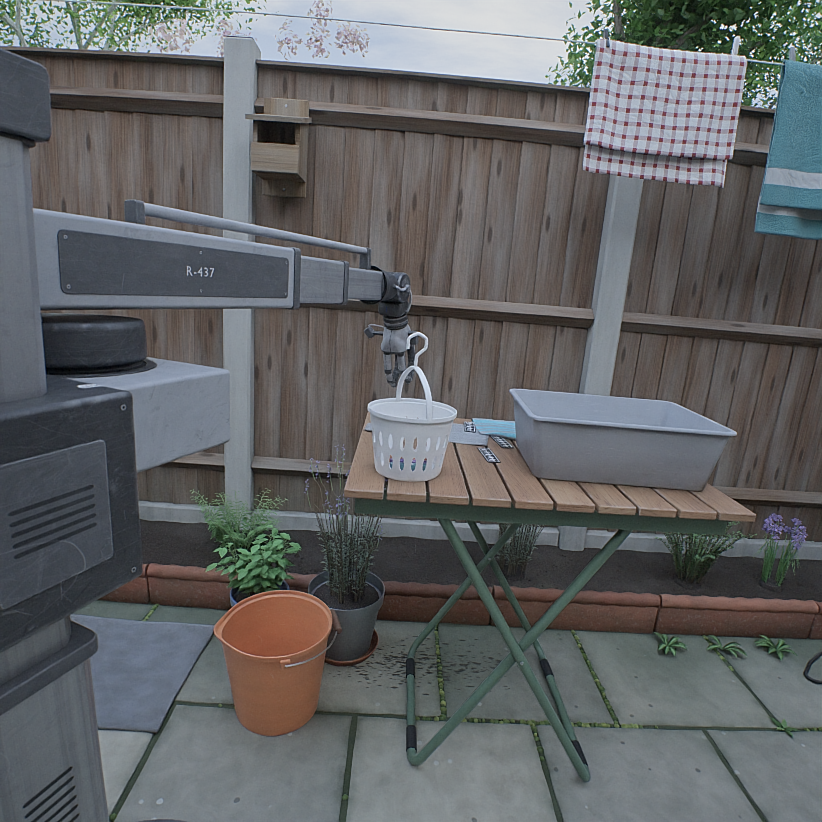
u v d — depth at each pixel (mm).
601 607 1696
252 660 1130
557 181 1806
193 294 631
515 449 1199
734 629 1725
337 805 1060
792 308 1920
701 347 1948
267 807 1042
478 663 1516
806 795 1140
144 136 1755
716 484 2076
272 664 1139
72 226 486
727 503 954
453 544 979
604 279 1833
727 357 1959
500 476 1036
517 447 1225
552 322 1905
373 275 1060
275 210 1821
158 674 1363
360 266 1078
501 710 1348
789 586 1917
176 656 1433
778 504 2086
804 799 1130
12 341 351
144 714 1229
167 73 1708
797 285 1900
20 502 343
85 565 396
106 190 1799
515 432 1230
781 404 2000
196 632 1537
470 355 1952
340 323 1910
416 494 893
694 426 1097
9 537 339
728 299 1903
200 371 575
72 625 449
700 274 1889
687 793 1135
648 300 1902
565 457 993
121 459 415
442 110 1748
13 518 340
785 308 1917
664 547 2113
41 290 470
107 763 1104
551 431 974
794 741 1293
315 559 1874
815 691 1480
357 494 892
